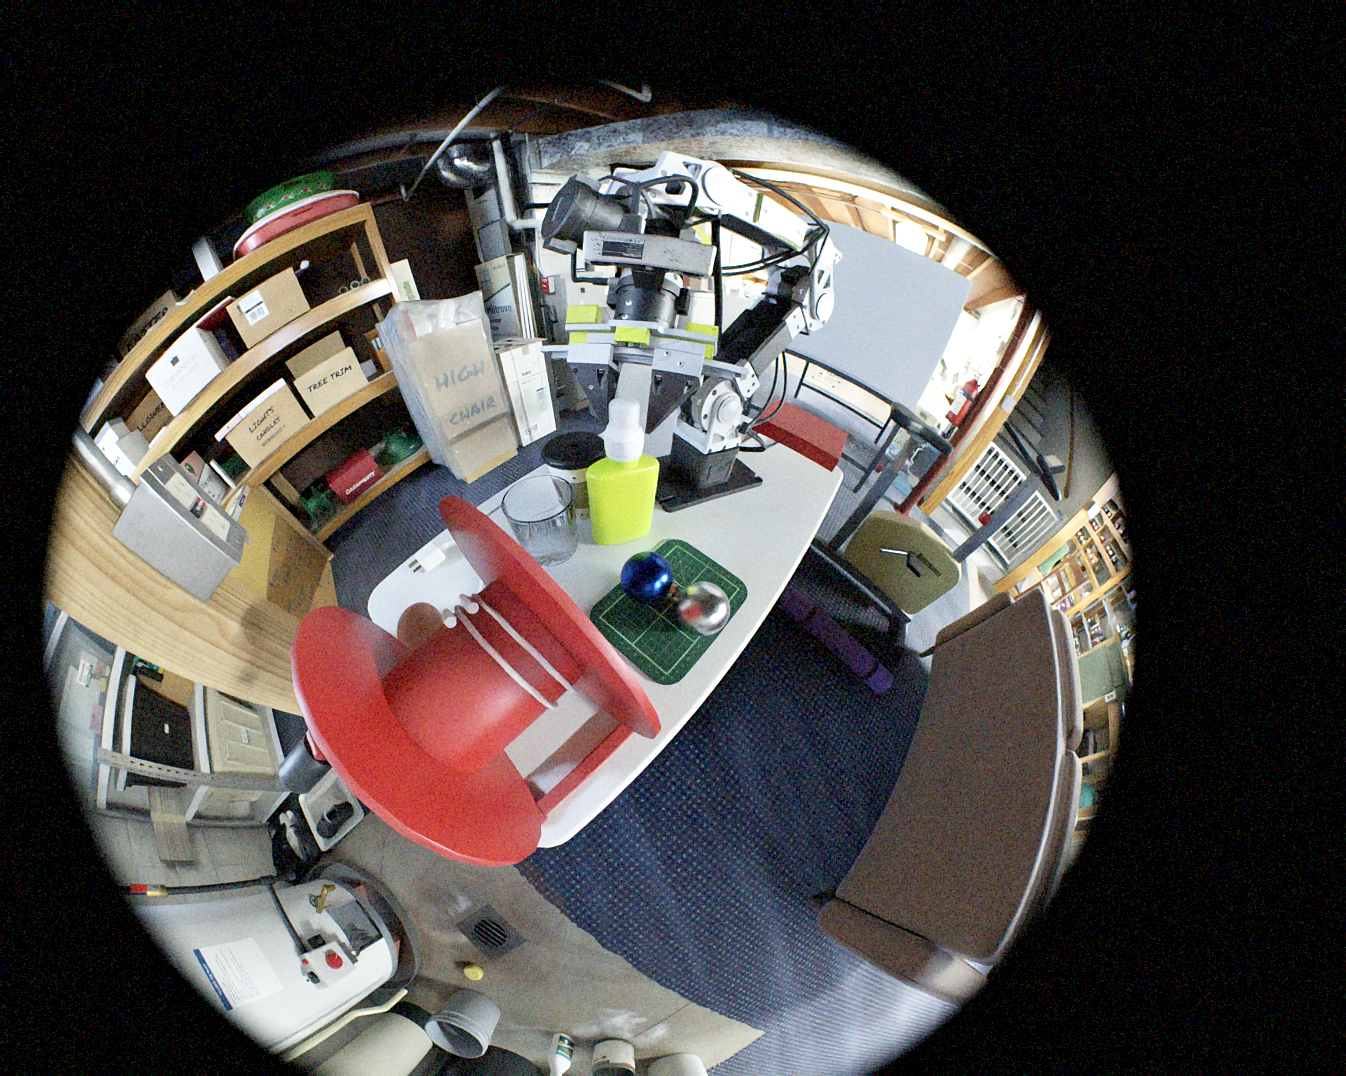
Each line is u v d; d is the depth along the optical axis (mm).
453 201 681
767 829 740
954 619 972
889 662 941
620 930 625
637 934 612
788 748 860
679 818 801
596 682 160
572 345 203
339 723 85
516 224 720
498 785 174
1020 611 329
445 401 1167
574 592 355
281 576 881
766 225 85
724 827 767
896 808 521
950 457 824
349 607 1288
